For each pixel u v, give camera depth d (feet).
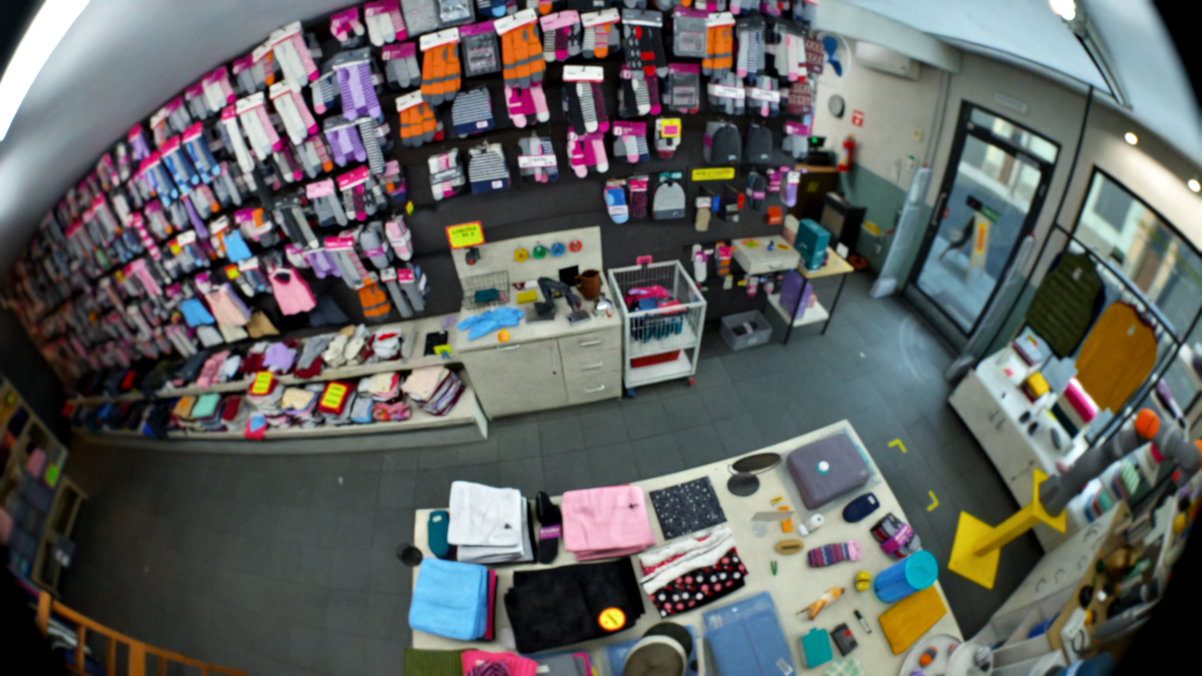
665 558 3.829
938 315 9.502
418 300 7.632
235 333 7.344
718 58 5.556
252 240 6.126
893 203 10.795
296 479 7.229
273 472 7.295
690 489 4.779
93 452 5.990
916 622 2.494
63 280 3.985
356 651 4.288
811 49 5.499
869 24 5.602
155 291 5.674
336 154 5.577
